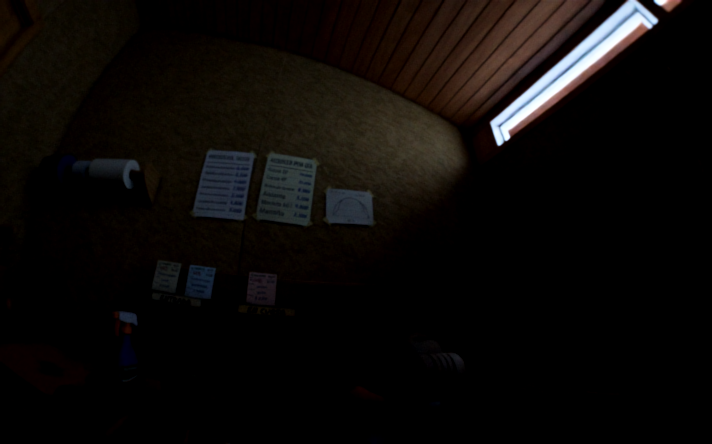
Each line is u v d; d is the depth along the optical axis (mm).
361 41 1038
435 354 288
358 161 1072
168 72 922
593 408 149
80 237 601
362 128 1139
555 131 784
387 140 1161
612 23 373
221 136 916
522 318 570
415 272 993
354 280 909
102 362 453
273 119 1012
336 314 670
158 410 349
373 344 847
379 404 574
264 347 744
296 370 618
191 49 1004
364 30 973
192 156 854
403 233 1030
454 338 956
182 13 912
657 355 217
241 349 718
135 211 721
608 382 175
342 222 957
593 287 588
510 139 1051
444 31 860
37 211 515
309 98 1106
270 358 737
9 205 338
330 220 947
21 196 410
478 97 1134
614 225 520
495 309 591
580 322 610
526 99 967
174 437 276
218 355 686
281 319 622
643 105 355
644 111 357
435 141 1268
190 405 429
